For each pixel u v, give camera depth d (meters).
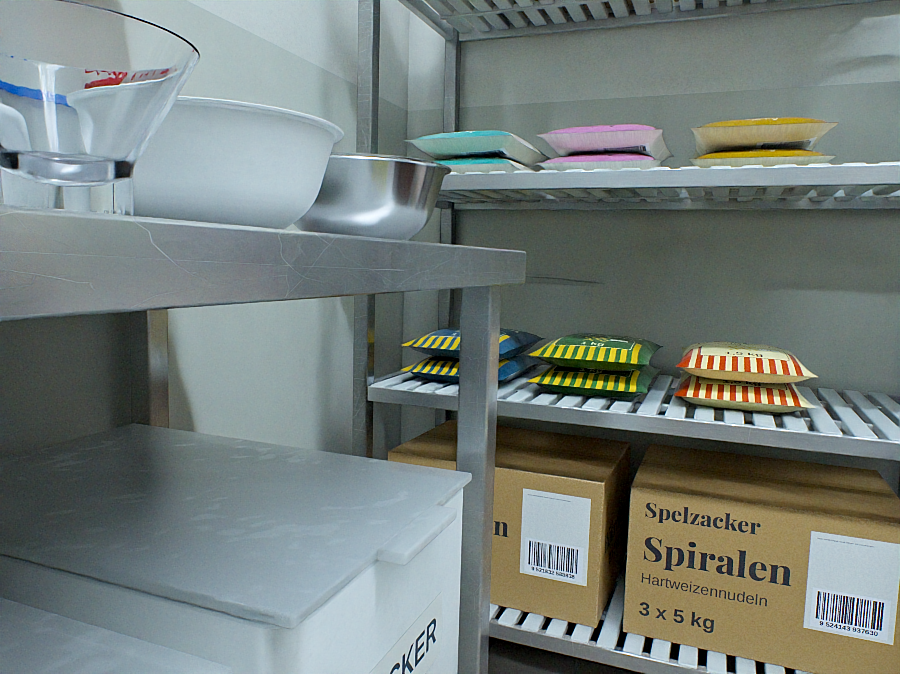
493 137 1.392
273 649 0.478
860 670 1.216
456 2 1.593
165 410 1.057
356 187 0.690
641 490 1.333
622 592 1.537
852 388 1.570
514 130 1.812
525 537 1.422
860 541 1.199
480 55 1.829
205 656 0.497
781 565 1.249
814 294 1.582
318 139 0.527
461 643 0.867
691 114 1.648
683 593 1.318
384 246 0.495
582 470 1.431
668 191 1.429
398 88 1.859
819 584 1.228
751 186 1.163
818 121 1.204
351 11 1.610
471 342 0.828
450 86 1.820
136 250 0.287
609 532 1.453
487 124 1.838
